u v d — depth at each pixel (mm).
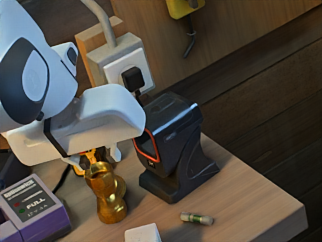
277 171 2185
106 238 1383
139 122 1175
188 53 1858
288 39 2029
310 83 2125
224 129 2034
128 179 1499
